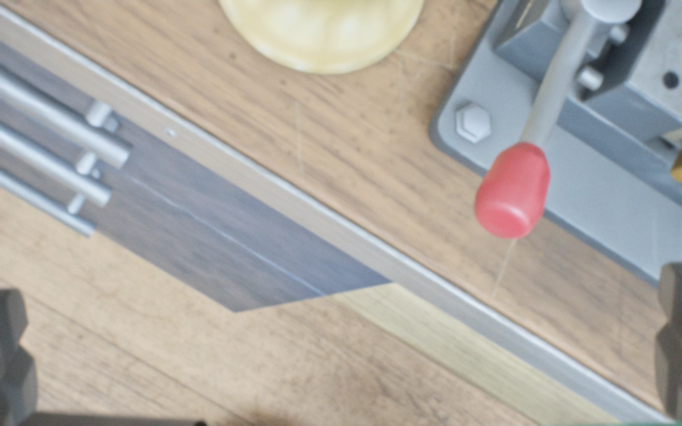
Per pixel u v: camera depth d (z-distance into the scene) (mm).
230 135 429
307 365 1301
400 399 1323
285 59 432
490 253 449
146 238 1022
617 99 400
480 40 446
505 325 450
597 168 450
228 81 431
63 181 636
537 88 447
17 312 134
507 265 450
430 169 446
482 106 441
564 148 448
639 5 419
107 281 1258
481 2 459
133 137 664
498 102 443
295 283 831
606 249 451
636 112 402
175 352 1268
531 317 450
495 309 449
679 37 392
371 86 444
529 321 450
